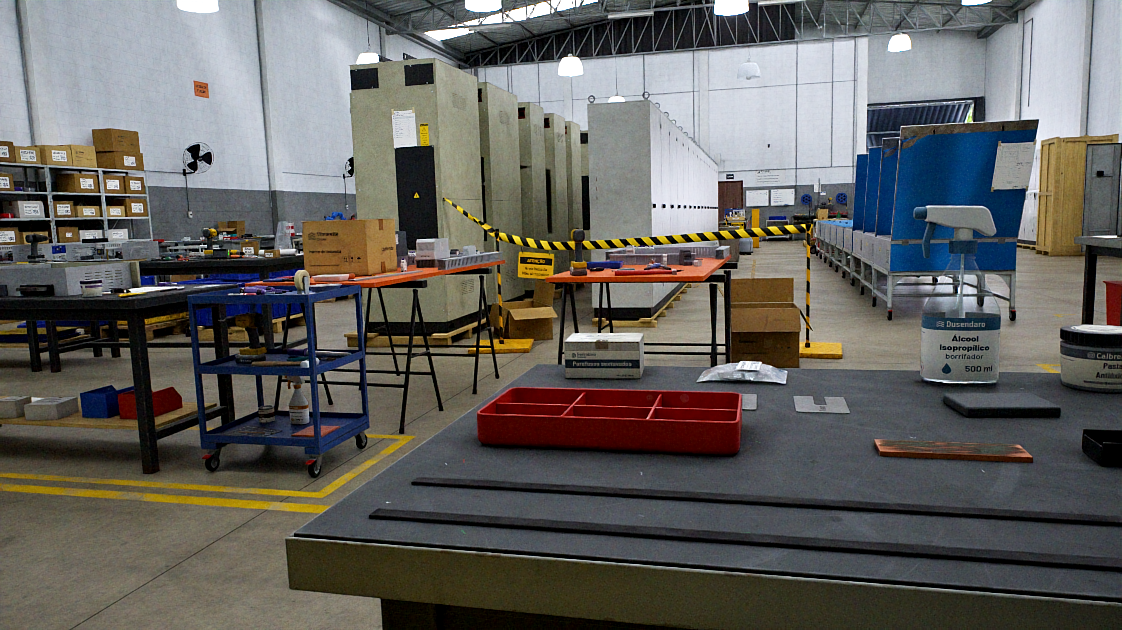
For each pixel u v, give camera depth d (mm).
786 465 730
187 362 6439
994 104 27154
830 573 512
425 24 24800
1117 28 17782
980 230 1008
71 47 12778
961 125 6768
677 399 893
